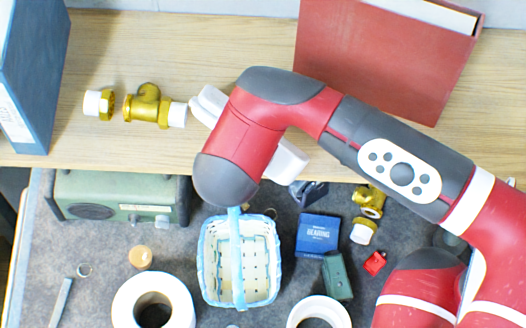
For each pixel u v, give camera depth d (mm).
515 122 1438
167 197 1685
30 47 1251
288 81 1068
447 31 1168
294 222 1829
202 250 1689
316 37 1303
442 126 1432
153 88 1405
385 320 1390
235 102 1086
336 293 1699
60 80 1440
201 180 1110
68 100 1435
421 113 1398
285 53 1477
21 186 2376
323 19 1252
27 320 1740
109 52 1470
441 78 1281
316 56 1354
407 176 1038
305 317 1743
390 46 1252
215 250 1764
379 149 1045
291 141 1417
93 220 1821
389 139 1048
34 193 1844
